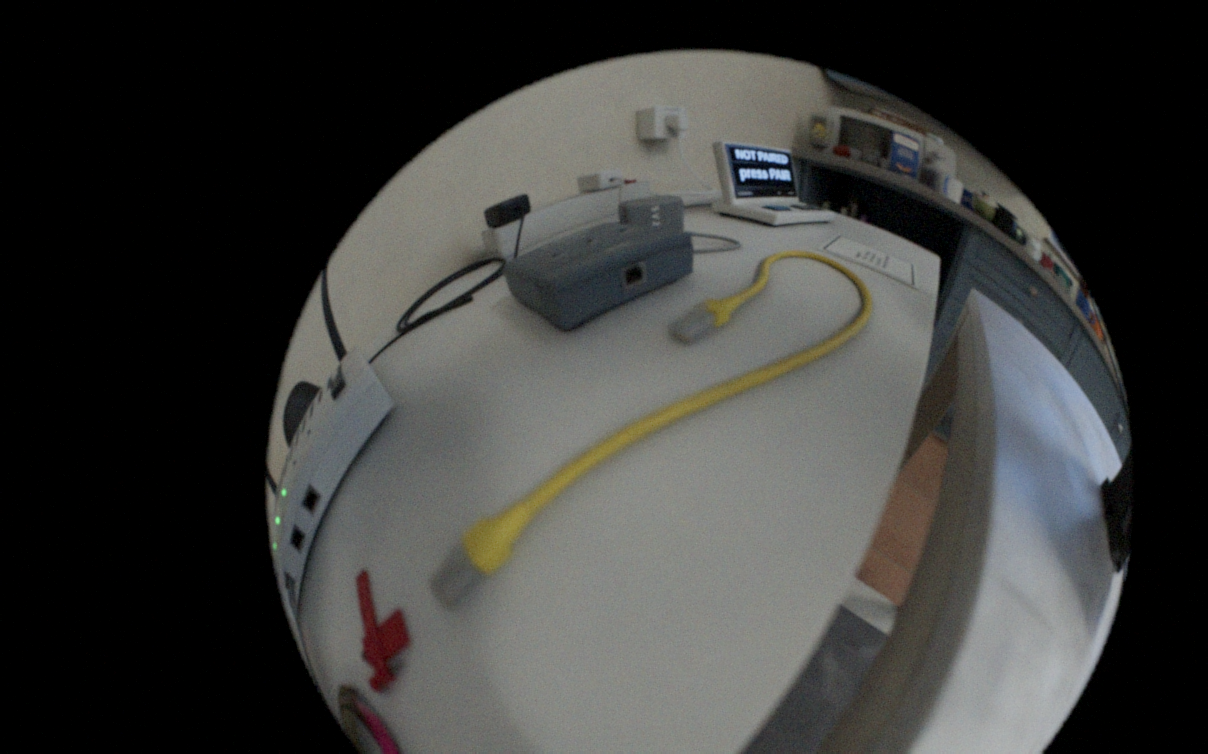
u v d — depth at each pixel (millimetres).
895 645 83
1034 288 377
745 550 90
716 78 226
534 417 117
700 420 115
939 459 1045
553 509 96
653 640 77
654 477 102
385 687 54
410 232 170
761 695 69
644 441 110
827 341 134
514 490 100
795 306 162
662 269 157
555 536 92
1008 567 57
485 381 132
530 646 74
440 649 69
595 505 97
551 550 89
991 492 71
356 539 86
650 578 86
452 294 218
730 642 77
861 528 93
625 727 64
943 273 806
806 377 128
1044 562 56
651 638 77
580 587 84
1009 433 83
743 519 95
